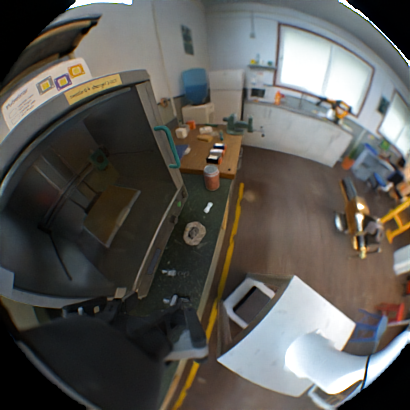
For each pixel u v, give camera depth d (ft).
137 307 0.847
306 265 2.889
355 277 2.024
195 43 2.337
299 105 4.606
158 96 2.357
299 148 5.784
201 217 1.476
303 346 0.393
